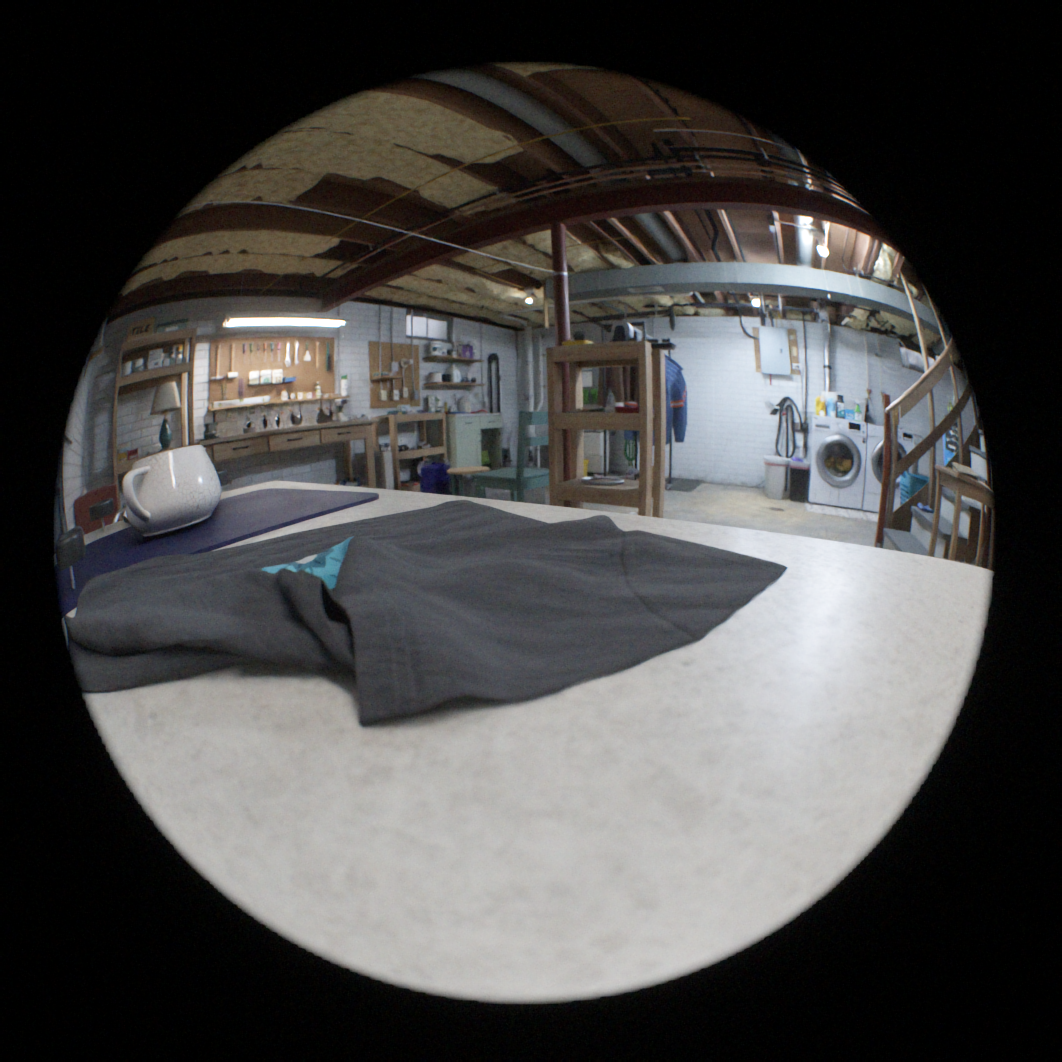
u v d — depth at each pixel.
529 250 3.052
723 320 4.725
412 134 1.195
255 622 0.143
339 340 3.934
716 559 0.235
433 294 4.161
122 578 0.196
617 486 2.095
